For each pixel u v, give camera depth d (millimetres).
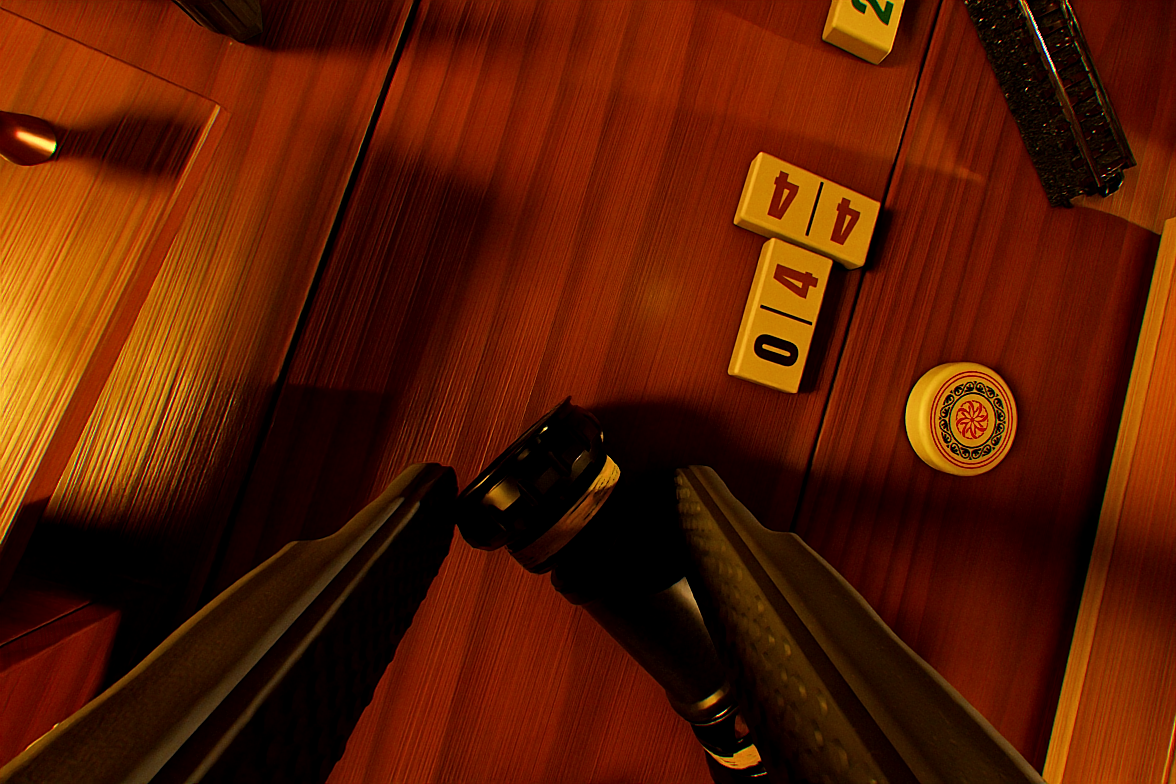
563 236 135
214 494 118
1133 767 138
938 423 147
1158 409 156
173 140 84
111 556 114
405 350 127
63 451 82
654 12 140
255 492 120
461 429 129
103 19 115
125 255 82
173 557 117
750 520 88
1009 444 152
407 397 127
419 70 128
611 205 137
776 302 138
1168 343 159
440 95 129
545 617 133
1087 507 169
